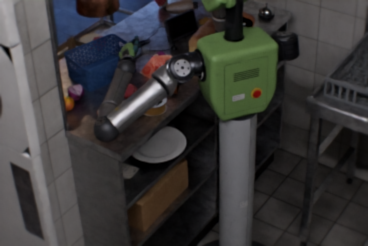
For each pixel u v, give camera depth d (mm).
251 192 2927
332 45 3601
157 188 3011
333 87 2972
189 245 3469
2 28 1814
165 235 3416
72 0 5946
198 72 2562
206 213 3539
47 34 2459
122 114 2484
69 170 2828
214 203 3515
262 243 3545
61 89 2605
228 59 2499
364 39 3258
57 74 2568
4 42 1841
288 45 2657
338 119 2927
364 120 2850
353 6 3408
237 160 2785
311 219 3678
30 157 2066
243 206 2936
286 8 3653
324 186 3496
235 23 2526
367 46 3337
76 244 3039
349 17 3454
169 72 2533
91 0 2656
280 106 3860
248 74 2569
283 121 4066
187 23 3310
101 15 2688
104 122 2469
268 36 2597
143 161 3007
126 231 2834
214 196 3488
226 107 2616
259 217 3704
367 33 3286
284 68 3712
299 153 4119
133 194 2833
